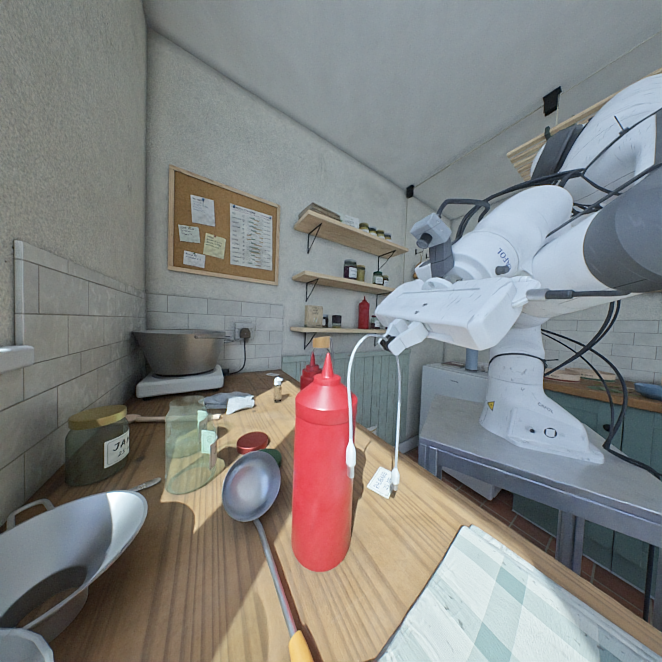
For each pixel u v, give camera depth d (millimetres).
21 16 275
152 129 820
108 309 513
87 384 429
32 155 297
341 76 934
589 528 997
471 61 863
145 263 828
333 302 1352
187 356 695
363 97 1016
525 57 844
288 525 269
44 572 191
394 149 1306
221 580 210
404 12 736
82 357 410
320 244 1276
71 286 373
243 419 553
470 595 201
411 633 173
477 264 242
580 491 346
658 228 160
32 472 297
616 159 255
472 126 1138
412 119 1114
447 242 249
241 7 740
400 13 739
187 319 908
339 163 1327
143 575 211
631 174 259
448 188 1649
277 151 1101
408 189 1647
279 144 1105
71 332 376
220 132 951
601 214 192
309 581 212
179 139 869
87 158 428
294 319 1202
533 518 1213
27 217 291
